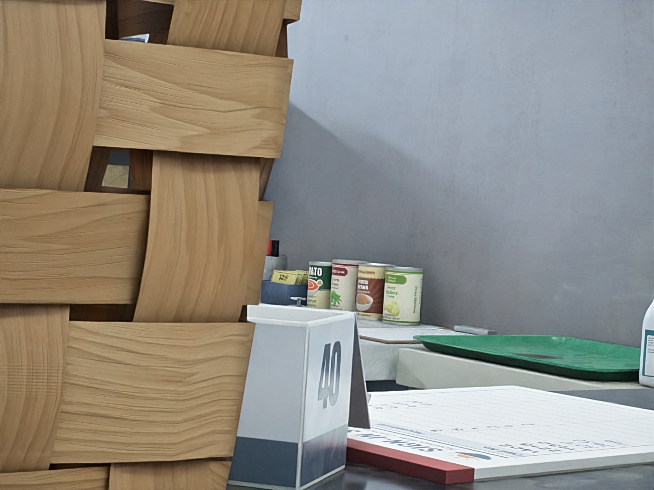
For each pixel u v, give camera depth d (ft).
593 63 10.168
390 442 2.723
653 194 9.738
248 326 1.578
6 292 1.433
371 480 2.485
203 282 1.545
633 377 8.607
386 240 11.779
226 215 1.551
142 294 1.508
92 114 1.457
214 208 1.543
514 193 10.711
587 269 10.158
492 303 10.851
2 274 1.430
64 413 1.490
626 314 9.884
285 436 2.354
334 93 12.339
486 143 10.945
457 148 11.182
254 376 2.366
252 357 2.366
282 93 1.567
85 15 1.451
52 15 1.434
